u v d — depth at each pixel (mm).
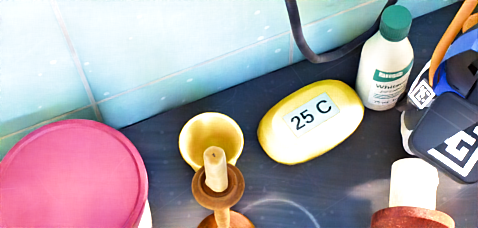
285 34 780
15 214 658
